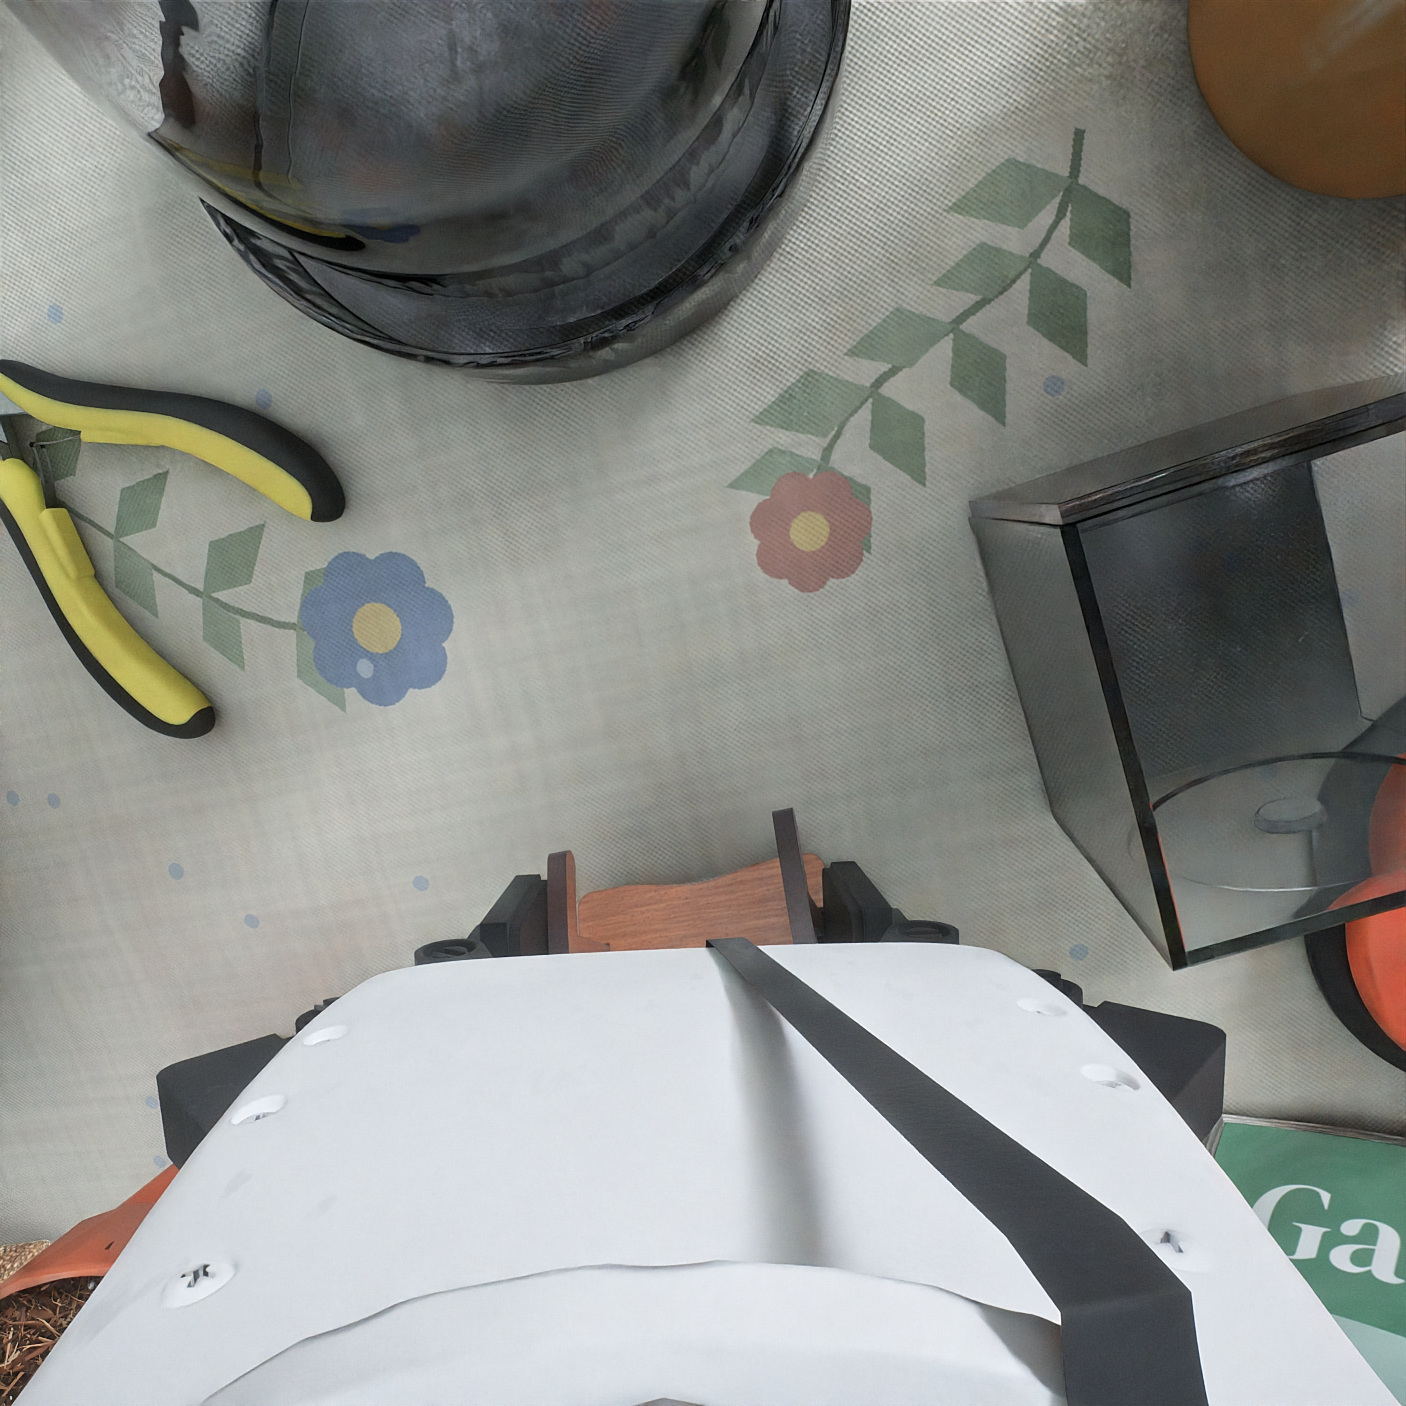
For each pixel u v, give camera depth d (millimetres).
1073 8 184
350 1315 55
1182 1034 130
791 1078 84
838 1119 76
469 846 243
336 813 247
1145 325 196
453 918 250
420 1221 65
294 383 221
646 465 216
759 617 221
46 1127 288
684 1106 79
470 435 219
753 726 227
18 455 231
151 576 238
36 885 266
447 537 226
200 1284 60
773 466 213
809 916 185
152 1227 70
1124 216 192
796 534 216
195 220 215
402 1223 65
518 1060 91
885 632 218
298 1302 57
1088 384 200
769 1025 97
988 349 202
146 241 216
